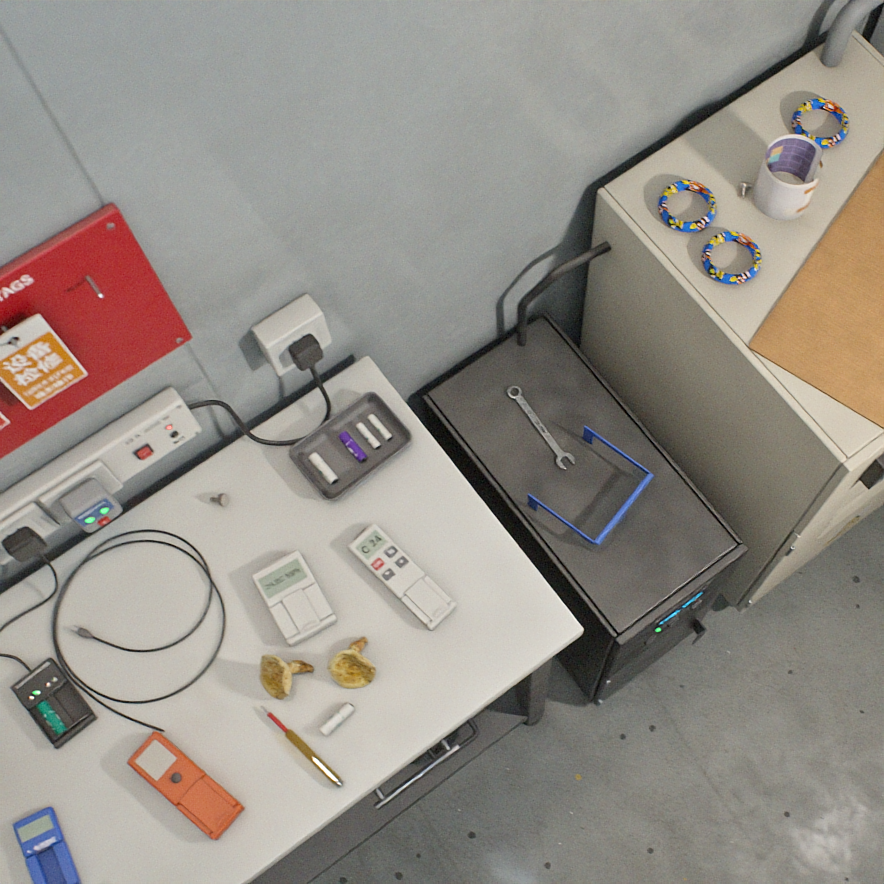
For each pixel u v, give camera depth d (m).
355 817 2.127
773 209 1.666
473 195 1.530
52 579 1.544
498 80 1.355
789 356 1.613
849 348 1.617
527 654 1.518
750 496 1.913
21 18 0.887
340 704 1.495
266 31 1.059
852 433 1.580
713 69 1.675
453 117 1.357
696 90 1.694
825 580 2.447
